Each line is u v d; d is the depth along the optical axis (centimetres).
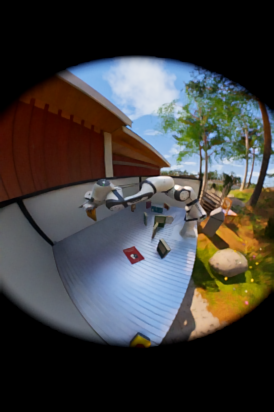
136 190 163.3
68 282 17.9
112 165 109.4
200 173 543.8
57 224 54.5
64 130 33.0
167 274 31.1
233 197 274.1
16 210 17.0
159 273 33.0
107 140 78.1
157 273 33.2
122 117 41.1
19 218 18.0
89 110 27.0
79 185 70.4
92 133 58.0
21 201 22.3
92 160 77.7
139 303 12.7
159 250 49.7
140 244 65.0
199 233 148.2
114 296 16.4
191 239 58.6
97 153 79.4
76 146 54.1
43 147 27.4
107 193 41.1
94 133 60.6
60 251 42.1
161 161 225.9
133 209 128.6
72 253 44.4
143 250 56.5
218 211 110.2
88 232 77.9
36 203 35.2
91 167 80.6
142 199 40.1
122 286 24.0
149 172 207.0
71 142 47.1
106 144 80.3
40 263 14.9
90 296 13.4
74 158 59.6
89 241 64.0
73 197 67.7
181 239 62.1
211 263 58.7
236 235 94.3
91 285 21.5
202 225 175.5
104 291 18.9
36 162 29.1
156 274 33.0
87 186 79.0
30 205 30.4
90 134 57.7
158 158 197.9
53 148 36.0
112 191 39.5
